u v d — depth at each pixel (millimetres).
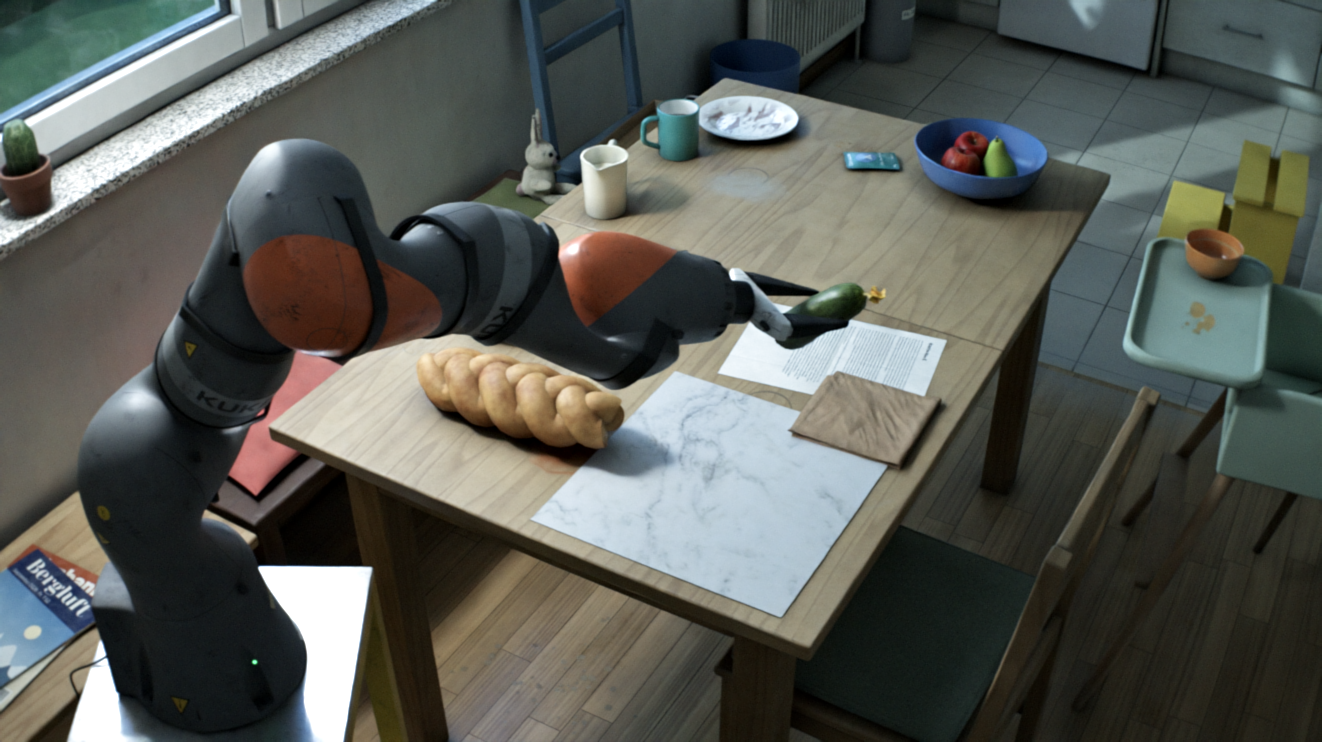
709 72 4039
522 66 3171
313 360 2490
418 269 1280
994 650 1942
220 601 1590
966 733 1843
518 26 3104
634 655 2574
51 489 2236
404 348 2084
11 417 2111
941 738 1811
